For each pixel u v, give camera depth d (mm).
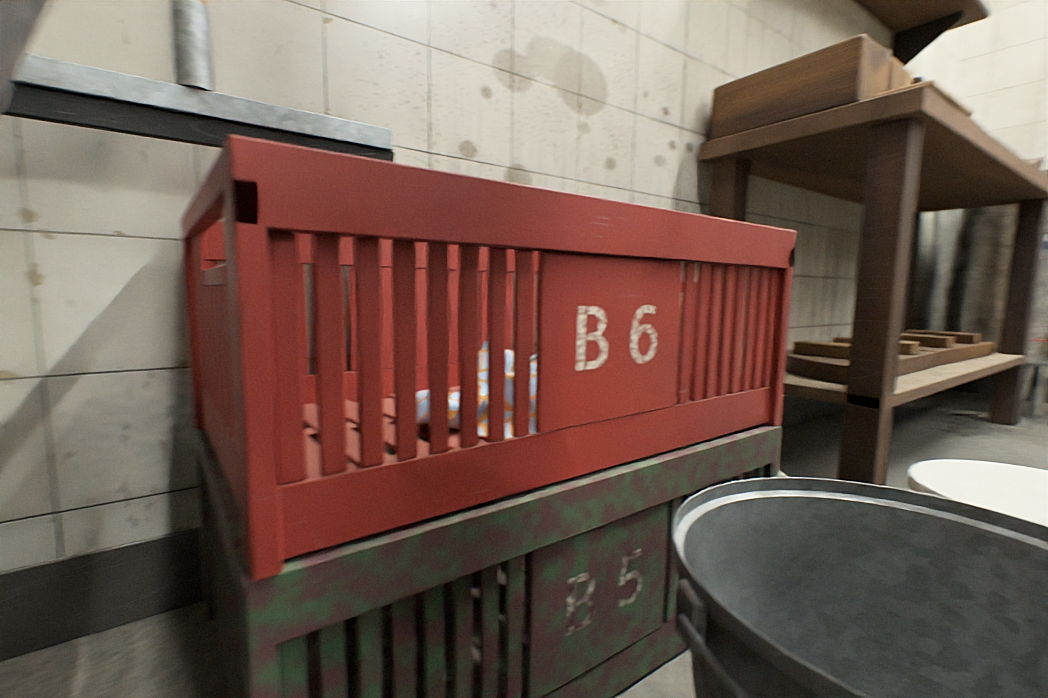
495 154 834
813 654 429
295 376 288
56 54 517
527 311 383
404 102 735
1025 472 602
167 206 584
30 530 544
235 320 270
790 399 1525
